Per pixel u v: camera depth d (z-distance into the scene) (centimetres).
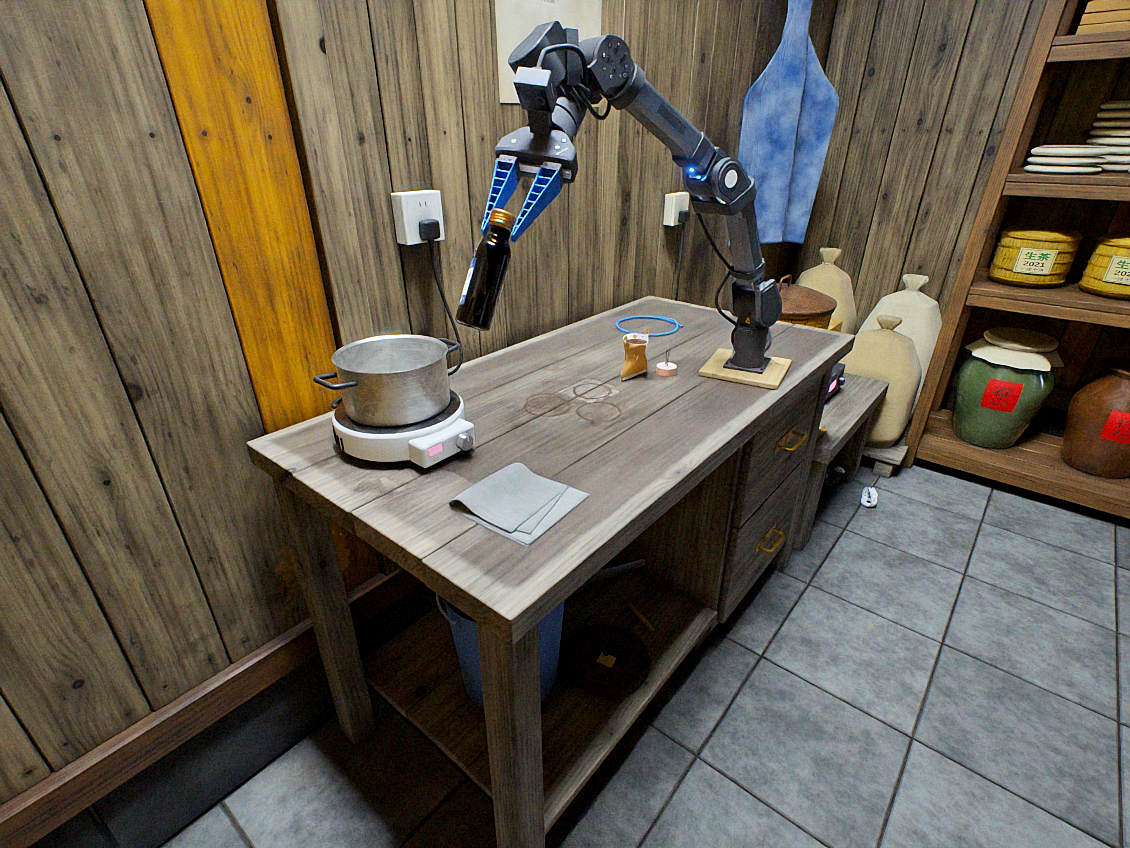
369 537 75.6
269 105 85.1
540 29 73.8
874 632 152.4
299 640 114.6
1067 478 199.1
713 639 149.9
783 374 116.7
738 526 126.3
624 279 168.8
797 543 180.8
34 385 74.0
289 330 97.0
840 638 150.5
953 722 129.8
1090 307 176.2
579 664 120.4
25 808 86.1
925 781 118.2
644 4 140.7
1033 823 111.6
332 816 111.6
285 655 113.1
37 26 65.4
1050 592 166.2
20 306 70.9
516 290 135.6
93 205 73.3
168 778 104.4
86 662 88.5
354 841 107.8
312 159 90.0
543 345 134.6
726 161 92.3
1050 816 112.8
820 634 151.6
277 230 90.9
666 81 156.6
